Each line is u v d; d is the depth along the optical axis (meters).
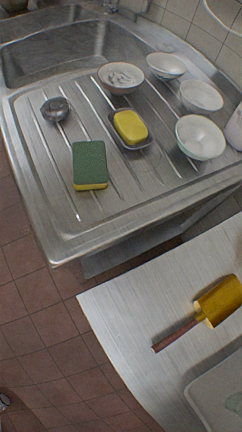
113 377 1.120
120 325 0.409
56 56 0.898
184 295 0.436
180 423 0.335
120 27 0.735
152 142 0.510
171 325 0.417
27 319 1.178
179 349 0.403
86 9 0.829
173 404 0.358
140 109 0.569
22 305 1.199
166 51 0.662
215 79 0.619
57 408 0.996
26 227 1.333
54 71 0.933
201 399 0.359
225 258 0.466
